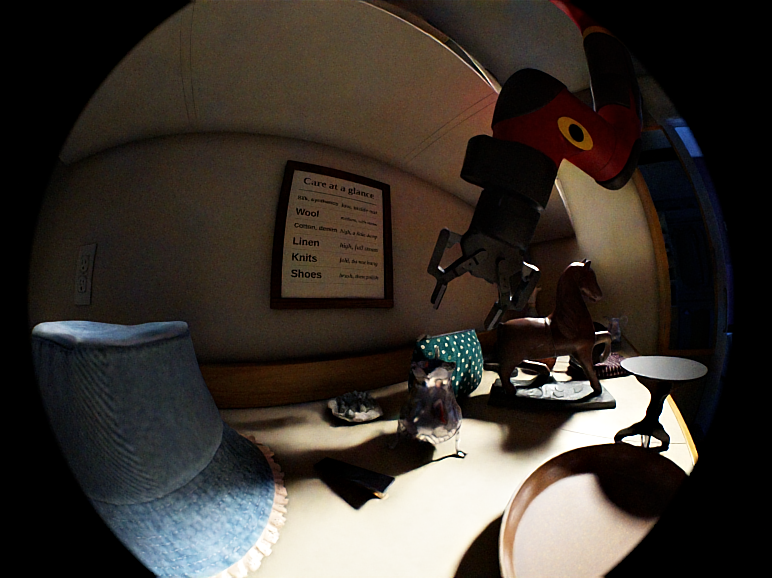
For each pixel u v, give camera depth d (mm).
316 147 335
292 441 181
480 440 174
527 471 104
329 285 343
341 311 361
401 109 254
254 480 90
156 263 183
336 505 99
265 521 62
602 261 582
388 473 141
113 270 124
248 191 270
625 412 96
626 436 61
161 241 187
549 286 877
